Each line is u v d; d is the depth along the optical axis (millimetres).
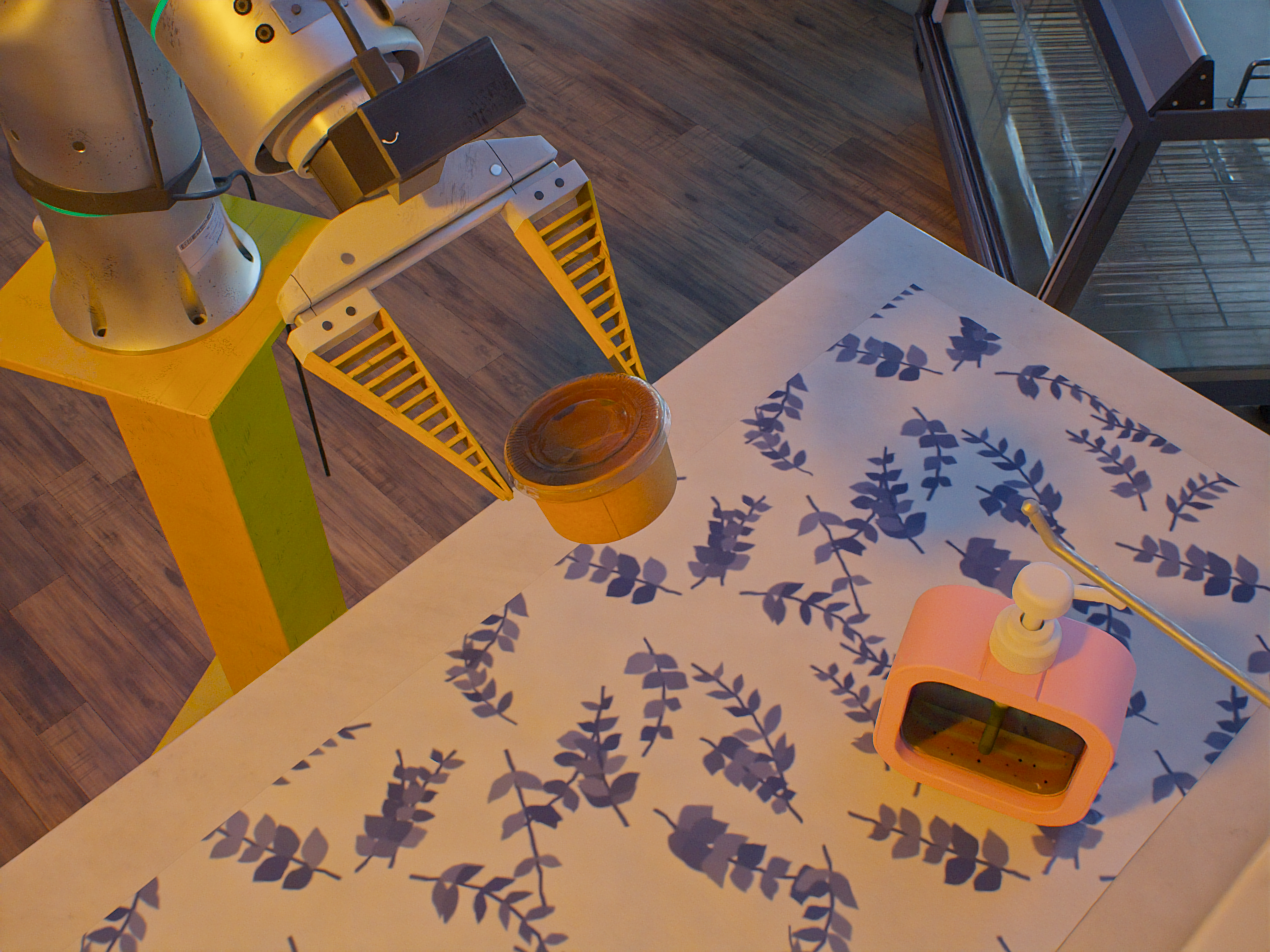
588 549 920
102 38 903
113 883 782
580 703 848
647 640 876
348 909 770
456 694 853
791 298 1064
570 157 2588
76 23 887
